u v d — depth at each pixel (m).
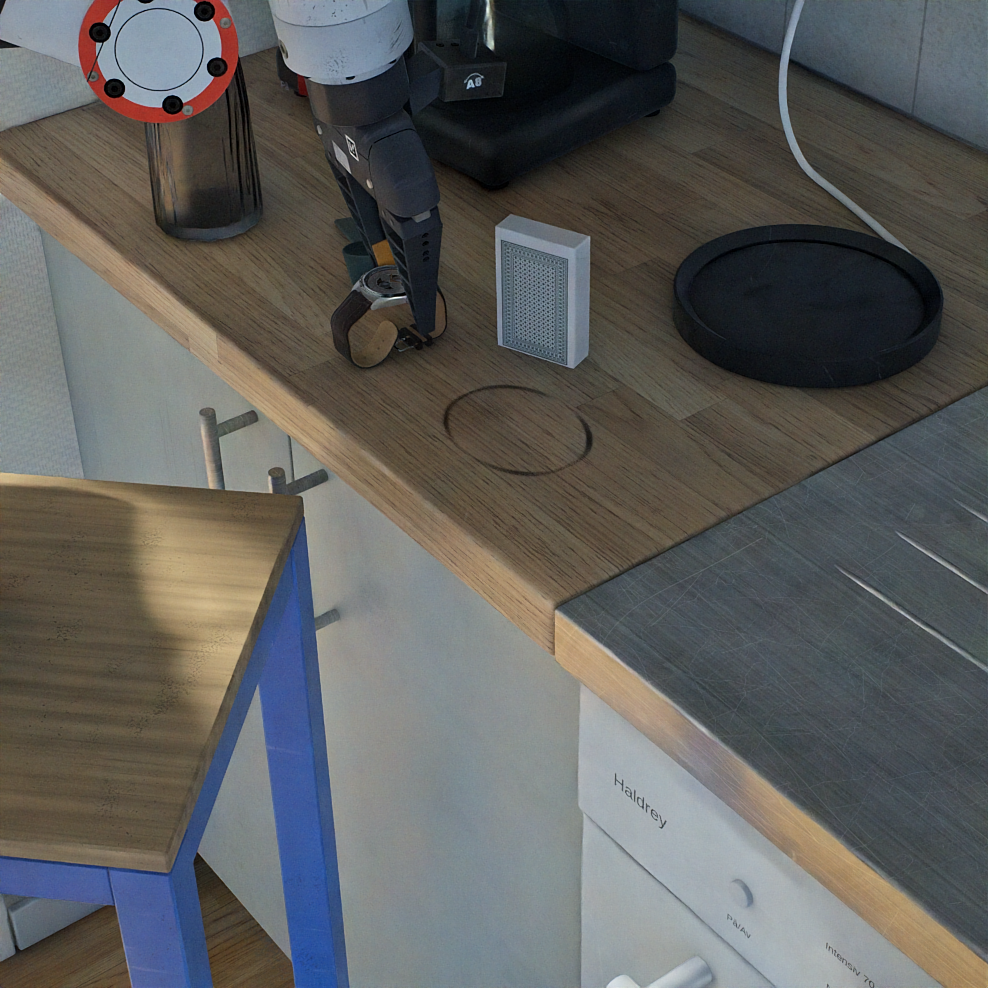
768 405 1.226
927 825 0.935
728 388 1.243
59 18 0.945
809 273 1.326
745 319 1.280
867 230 1.406
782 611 1.064
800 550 1.107
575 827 1.236
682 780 1.051
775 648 1.040
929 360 1.265
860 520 1.129
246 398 1.306
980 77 1.482
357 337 1.299
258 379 1.278
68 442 1.757
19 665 1.145
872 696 1.008
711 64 1.640
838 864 0.936
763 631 1.051
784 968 1.039
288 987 1.980
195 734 1.095
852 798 0.950
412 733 1.390
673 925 1.132
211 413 1.370
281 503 1.269
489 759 1.301
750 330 1.269
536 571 1.096
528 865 1.315
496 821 1.330
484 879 1.385
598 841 1.169
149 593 1.197
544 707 1.208
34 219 1.511
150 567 1.217
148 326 1.505
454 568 1.150
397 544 1.290
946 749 0.976
